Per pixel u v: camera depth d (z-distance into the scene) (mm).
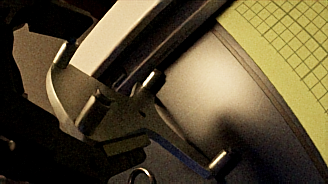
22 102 56
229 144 169
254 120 161
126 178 224
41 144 55
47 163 61
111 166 87
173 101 213
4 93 52
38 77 521
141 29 204
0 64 61
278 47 158
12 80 63
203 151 181
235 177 158
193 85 203
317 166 123
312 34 142
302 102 138
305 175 126
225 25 194
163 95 222
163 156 203
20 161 60
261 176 146
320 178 118
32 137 53
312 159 127
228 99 179
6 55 64
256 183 147
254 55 170
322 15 138
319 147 123
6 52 65
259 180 146
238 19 187
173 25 208
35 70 528
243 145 162
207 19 212
